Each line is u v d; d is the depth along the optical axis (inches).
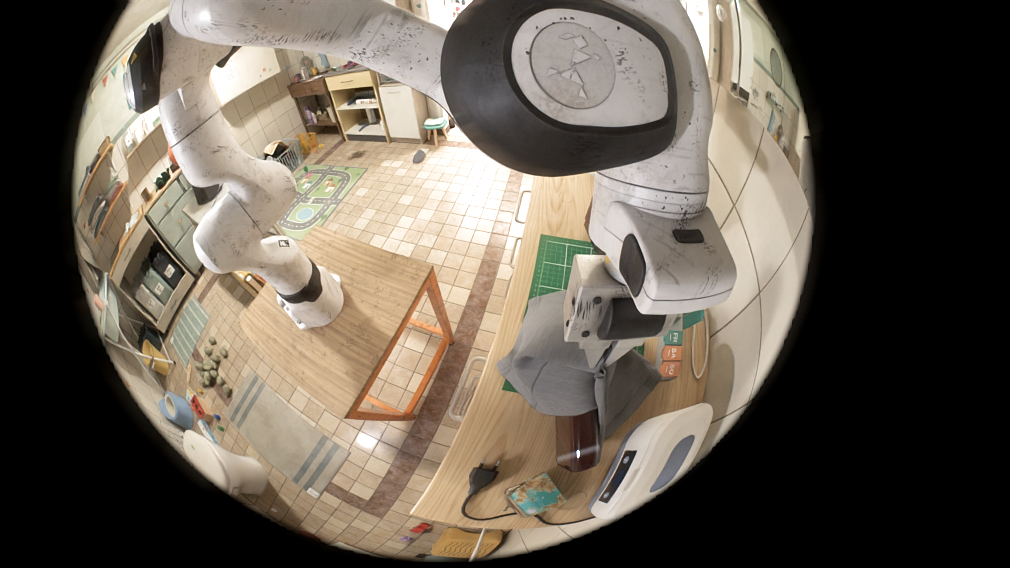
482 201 71.91
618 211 4.69
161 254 43.11
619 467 4.03
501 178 78.48
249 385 34.02
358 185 84.60
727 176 10.98
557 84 3.04
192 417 17.58
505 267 55.21
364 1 6.34
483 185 76.98
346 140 110.69
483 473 6.85
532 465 7.00
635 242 3.88
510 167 4.14
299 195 84.74
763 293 3.94
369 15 6.66
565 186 22.83
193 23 3.16
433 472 23.53
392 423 31.83
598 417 6.14
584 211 20.19
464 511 4.66
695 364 7.73
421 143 99.51
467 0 105.04
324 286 21.60
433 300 30.06
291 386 36.17
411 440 29.10
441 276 55.58
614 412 7.95
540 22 2.80
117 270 20.15
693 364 7.73
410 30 7.07
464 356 41.41
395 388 37.38
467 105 3.69
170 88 5.68
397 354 42.77
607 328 5.22
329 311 21.72
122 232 29.81
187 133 8.63
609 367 6.93
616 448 6.01
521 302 15.24
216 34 3.87
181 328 41.20
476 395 11.13
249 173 13.31
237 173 12.37
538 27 2.83
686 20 2.59
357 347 19.89
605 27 2.62
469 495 5.78
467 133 4.07
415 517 13.70
